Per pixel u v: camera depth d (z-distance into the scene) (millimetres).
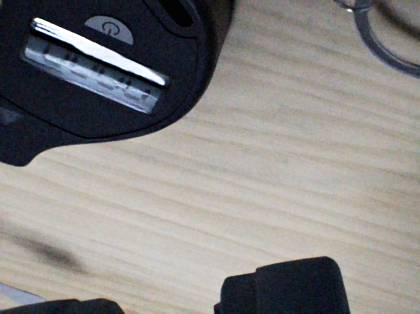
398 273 209
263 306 73
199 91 154
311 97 169
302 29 155
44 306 81
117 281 247
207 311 248
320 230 203
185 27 142
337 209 195
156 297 248
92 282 251
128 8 142
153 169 200
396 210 190
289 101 171
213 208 206
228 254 221
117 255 235
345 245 205
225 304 76
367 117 169
